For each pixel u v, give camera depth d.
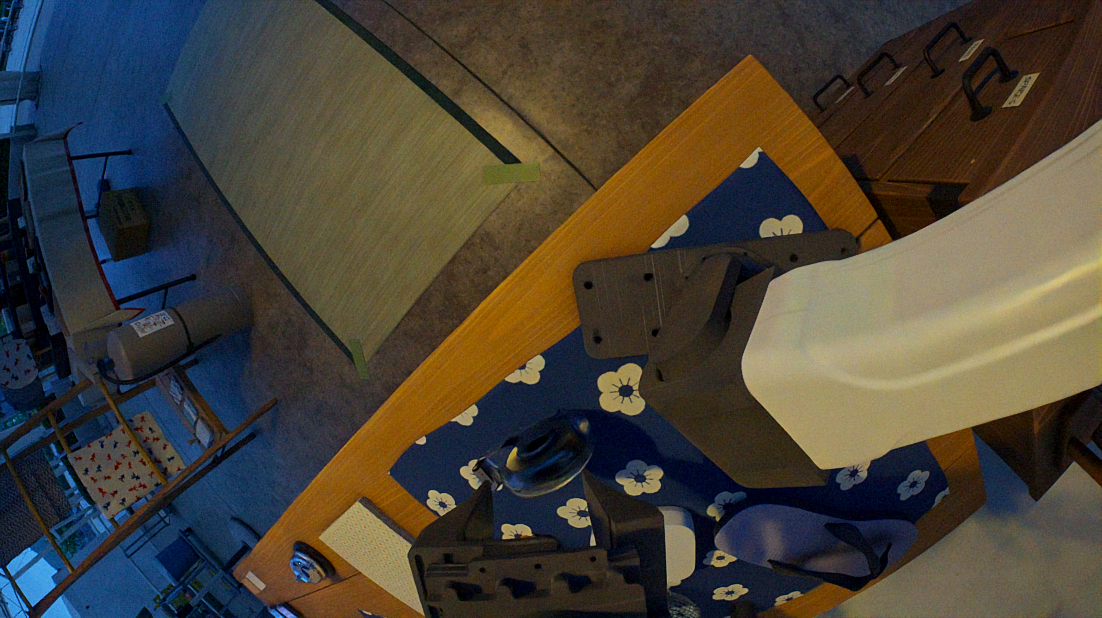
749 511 0.291
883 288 0.091
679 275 0.256
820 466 0.118
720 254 0.237
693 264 0.243
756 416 0.131
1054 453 0.172
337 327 1.242
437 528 0.150
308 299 1.237
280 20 0.964
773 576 0.333
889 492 0.281
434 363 0.323
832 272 0.115
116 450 0.813
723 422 0.135
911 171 0.252
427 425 0.344
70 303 0.721
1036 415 0.172
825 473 0.119
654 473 0.315
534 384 0.310
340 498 0.413
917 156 0.256
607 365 0.294
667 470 0.312
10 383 0.458
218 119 1.116
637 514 0.148
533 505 0.350
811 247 0.233
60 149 0.806
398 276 1.140
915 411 0.078
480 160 1.001
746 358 0.117
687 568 0.313
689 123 0.237
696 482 0.311
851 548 0.289
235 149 1.134
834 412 0.098
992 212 0.063
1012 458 0.241
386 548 0.409
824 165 0.226
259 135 1.100
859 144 0.393
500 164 0.995
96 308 0.816
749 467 0.141
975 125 0.194
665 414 0.150
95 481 0.667
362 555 0.429
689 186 0.249
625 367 0.292
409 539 0.398
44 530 0.387
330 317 1.237
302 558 0.460
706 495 0.313
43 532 0.390
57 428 0.617
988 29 0.232
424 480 0.367
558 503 0.343
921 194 0.224
